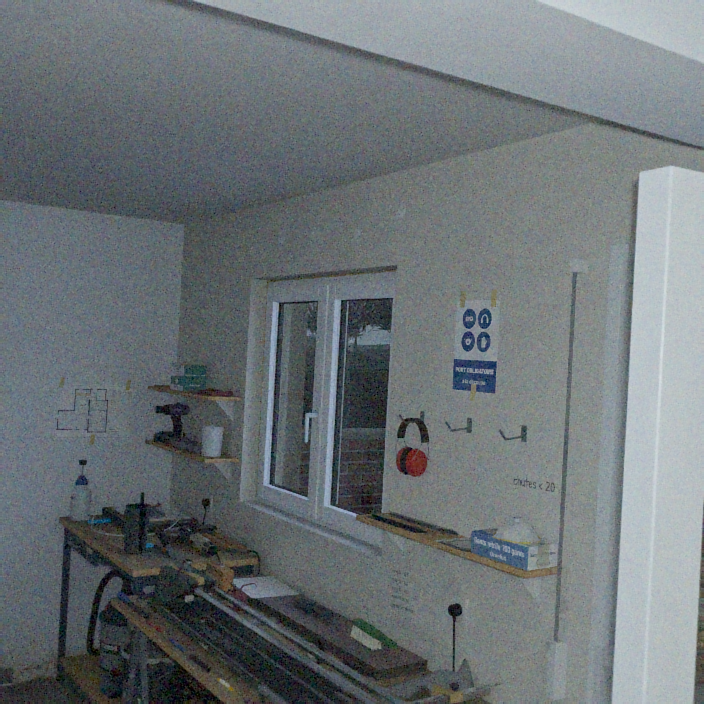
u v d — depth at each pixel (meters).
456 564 2.827
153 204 4.275
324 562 3.508
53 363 4.553
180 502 4.795
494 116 2.411
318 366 3.725
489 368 2.735
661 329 1.197
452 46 1.194
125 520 3.867
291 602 3.449
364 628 2.987
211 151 3.035
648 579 1.196
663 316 1.196
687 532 1.228
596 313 2.384
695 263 1.223
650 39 1.142
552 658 2.398
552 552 2.436
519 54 1.211
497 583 2.663
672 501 1.211
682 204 1.207
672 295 1.201
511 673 2.595
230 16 1.781
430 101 2.302
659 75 1.268
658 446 1.195
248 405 4.192
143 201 4.200
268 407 4.128
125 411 4.773
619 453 2.331
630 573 1.224
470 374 2.809
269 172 3.345
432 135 2.655
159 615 3.310
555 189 2.534
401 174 3.183
